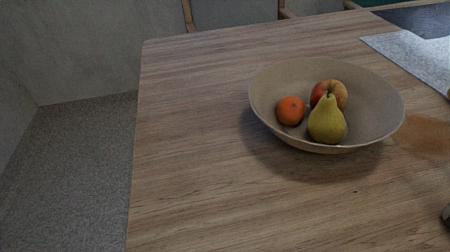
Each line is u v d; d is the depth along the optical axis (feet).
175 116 1.911
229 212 1.306
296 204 1.316
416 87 2.000
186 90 2.162
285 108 1.639
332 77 1.868
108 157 5.008
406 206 1.271
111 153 5.084
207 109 1.951
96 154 5.088
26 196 4.436
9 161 4.648
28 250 3.727
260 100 1.719
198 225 1.264
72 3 4.698
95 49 5.324
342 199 1.321
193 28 3.996
